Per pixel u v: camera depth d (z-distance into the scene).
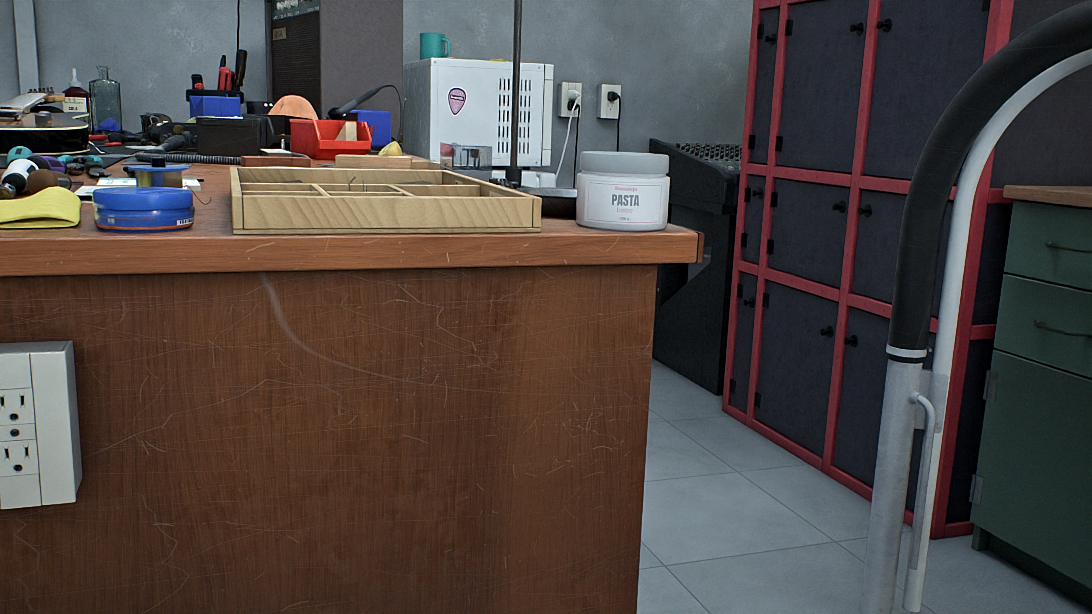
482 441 0.835
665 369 3.228
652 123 3.376
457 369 0.813
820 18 2.276
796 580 1.763
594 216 0.826
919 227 1.180
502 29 3.124
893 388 1.233
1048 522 1.719
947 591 1.742
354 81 2.402
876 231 2.105
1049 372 1.706
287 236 0.714
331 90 2.373
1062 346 1.678
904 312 1.207
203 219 0.795
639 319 0.863
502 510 0.856
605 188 0.815
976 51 1.808
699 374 3.036
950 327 1.202
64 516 0.729
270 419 0.767
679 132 3.419
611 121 3.321
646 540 1.908
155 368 0.729
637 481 0.898
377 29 2.410
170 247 0.686
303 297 0.756
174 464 0.749
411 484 0.820
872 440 2.142
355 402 0.788
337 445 0.791
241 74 2.623
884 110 2.066
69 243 0.663
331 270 0.759
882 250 2.088
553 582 0.890
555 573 0.888
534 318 0.827
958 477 1.957
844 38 2.191
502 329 0.819
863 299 2.144
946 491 1.941
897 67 2.021
